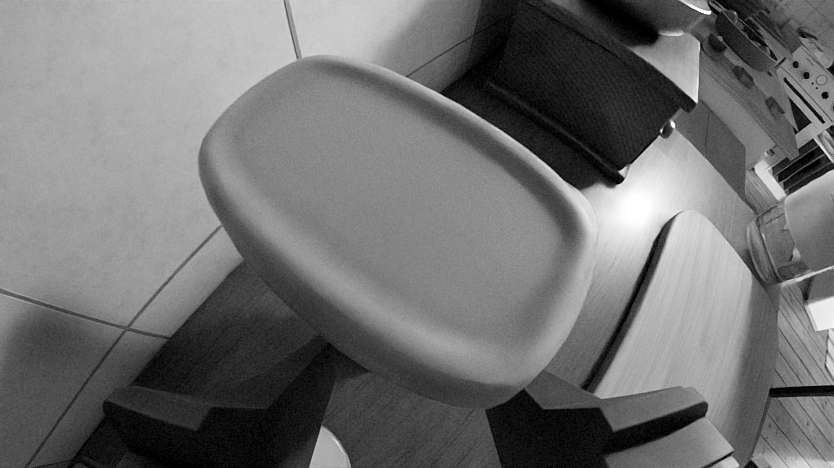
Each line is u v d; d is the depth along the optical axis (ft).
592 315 0.600
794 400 2.778
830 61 2.158
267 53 0.349
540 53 0.628
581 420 0.165
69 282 0.276
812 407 2.676
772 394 2.234
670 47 0.495
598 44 0.499
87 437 0.427
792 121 1.455
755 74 1.649
